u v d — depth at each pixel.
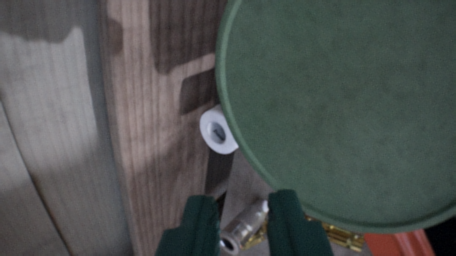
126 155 0.256
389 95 0.103
